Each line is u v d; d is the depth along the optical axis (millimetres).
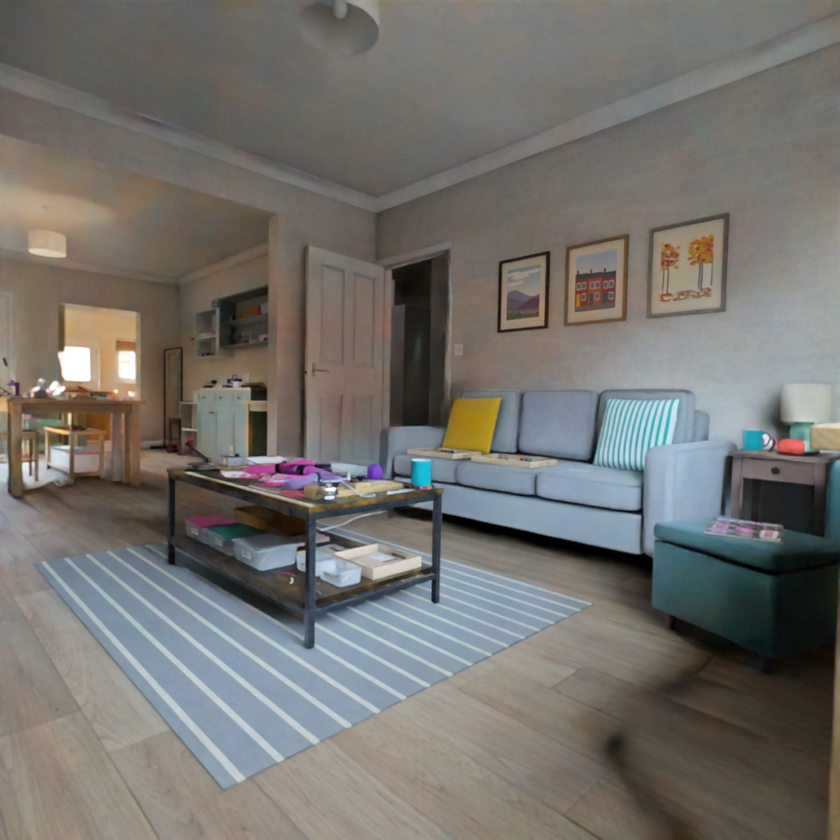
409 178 4408
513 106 3314
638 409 2829
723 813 1040
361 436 4780
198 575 2368
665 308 3127
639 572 2542
